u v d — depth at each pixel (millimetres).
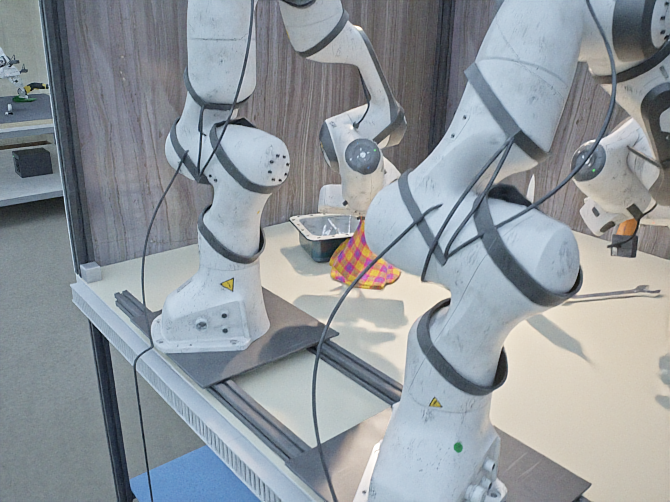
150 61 1437
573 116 1764
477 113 644
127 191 1501
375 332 1242
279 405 1007
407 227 665
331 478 801
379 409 1003
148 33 1412
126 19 1370
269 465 878
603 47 691
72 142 1345
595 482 850
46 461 2143
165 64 1463
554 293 589
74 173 1372
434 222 652
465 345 668
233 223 1040
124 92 1420
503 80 632
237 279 1087
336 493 776
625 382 1087
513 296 607
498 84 634
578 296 1398
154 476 1773
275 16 1616
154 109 1480
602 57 709
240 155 962
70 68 1288
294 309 1249
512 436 888
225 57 942
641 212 1091
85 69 1346
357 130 1219
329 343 1139
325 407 1005
